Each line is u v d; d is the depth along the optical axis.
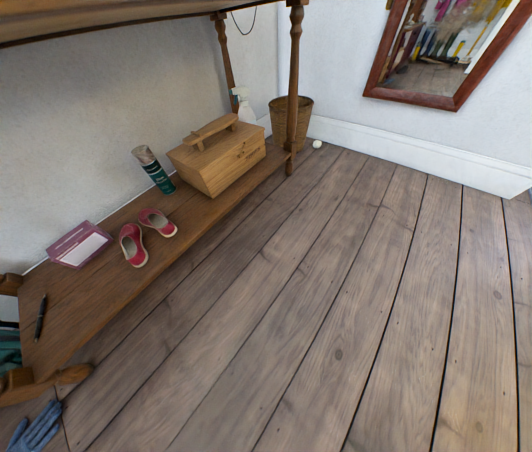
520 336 0.389
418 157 0.798
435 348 0.401
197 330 0.485
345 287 0.523
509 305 0.435
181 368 0.429
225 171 0.588
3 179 0.383
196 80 0.648
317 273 0.561
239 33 0.682
